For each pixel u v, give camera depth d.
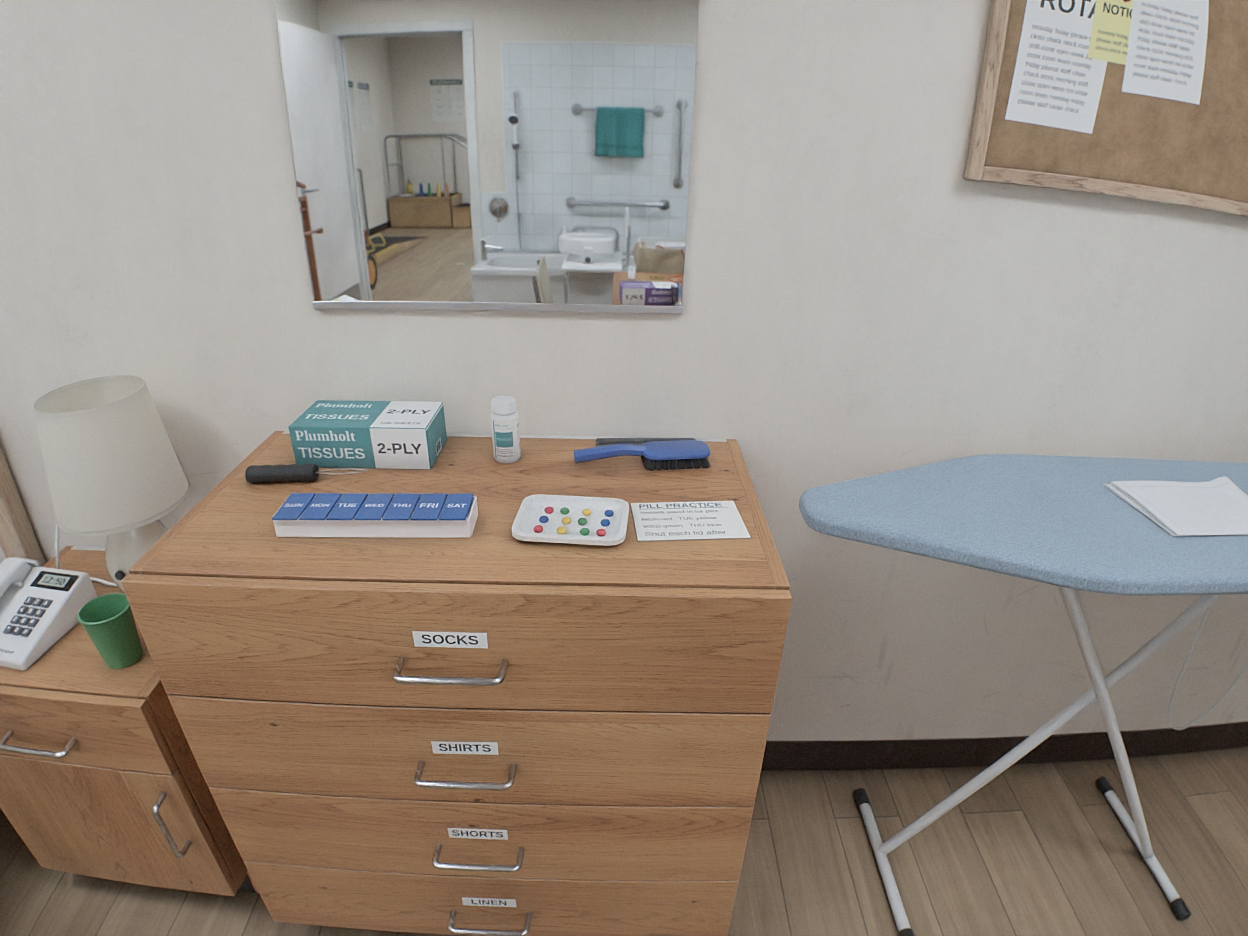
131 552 1.106
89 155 0.971
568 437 1.191
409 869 1.058
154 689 0.982
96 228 1.026
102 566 1.251
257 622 0.817
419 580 0.811
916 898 1.327
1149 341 1.122
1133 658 1.154
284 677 0.860
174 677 0.864
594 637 0.828
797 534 1.309
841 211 1.031
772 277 1.080
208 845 1.110
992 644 1.445
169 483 1.089
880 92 0.949
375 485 1.017
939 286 1.085
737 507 0.984
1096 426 1.200
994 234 1.043
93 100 0.932
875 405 1.183
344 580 0.811
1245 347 1.122
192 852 1.120
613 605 0.804
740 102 0.959
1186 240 1.037
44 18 0.862
